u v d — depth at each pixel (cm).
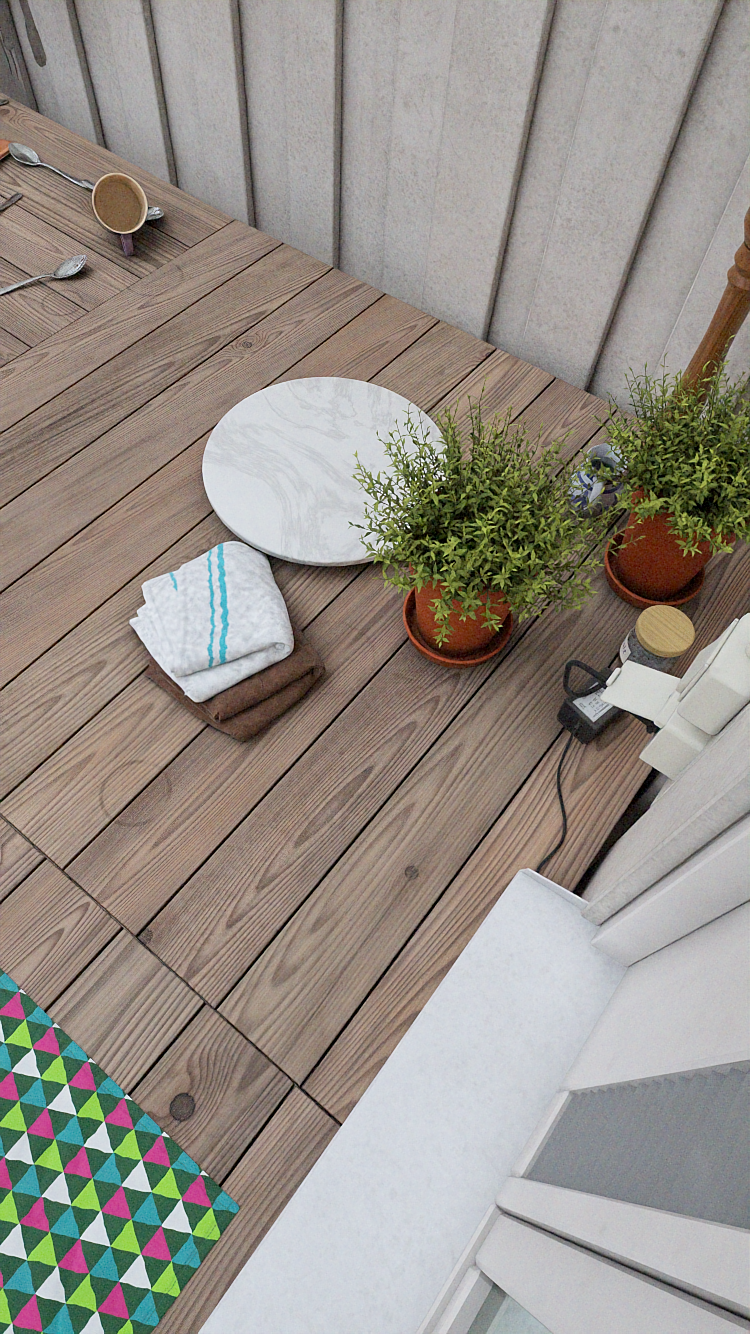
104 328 132.7
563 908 82.1
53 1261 70.9
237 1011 81.8
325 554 107.5
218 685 95.2
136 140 178.8
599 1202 45.1
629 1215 40.2
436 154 135.4
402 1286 65.0
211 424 123.0
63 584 106.9
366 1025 81.8
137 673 100.8
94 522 112.4
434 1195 68.5
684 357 120.3
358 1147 71.4
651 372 128.0
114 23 159.9
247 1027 81.1
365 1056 80.4
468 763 96.9
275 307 137.6
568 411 128.4
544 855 91.6
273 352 131.8
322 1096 78.4
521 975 78.6
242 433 117.9
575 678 103.6
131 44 160.8
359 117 142.4
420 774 95.8
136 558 109.6
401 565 111.3
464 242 130.7
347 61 136.5
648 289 119.0
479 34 107.3
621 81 100.5
